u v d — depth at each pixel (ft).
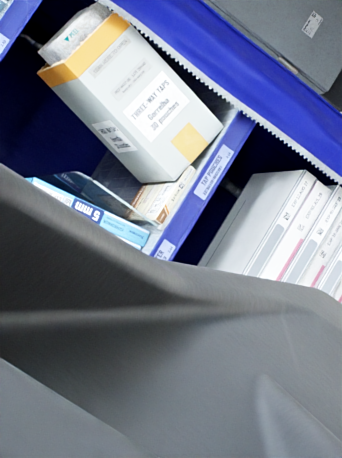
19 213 0.172
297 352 0.286
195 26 6.223
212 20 6.353
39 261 0.188
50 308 0.207
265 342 0.276
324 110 6.600
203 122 6.491
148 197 6.725
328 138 6.508
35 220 0.176
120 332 0.226
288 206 6.834
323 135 6.500
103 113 6.388
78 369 0.203
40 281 0.195
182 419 0.215
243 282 0.289
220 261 7.107
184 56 6.245
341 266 6.926
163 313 0.244
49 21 8.052
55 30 8.114
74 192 8.333
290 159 7.825
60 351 0.203
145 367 0.221
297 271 6.829
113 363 0.214
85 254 0.198
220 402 0.232
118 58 6.301
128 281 0.220
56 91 6.677
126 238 6.427
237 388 0.244
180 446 0.206
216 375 0.241
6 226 0.172
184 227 6.384
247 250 6.872
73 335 0.211
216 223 8.741
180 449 0.206
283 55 10.686
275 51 10.701
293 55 10.723
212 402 0.230
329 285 6.898
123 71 6.312
